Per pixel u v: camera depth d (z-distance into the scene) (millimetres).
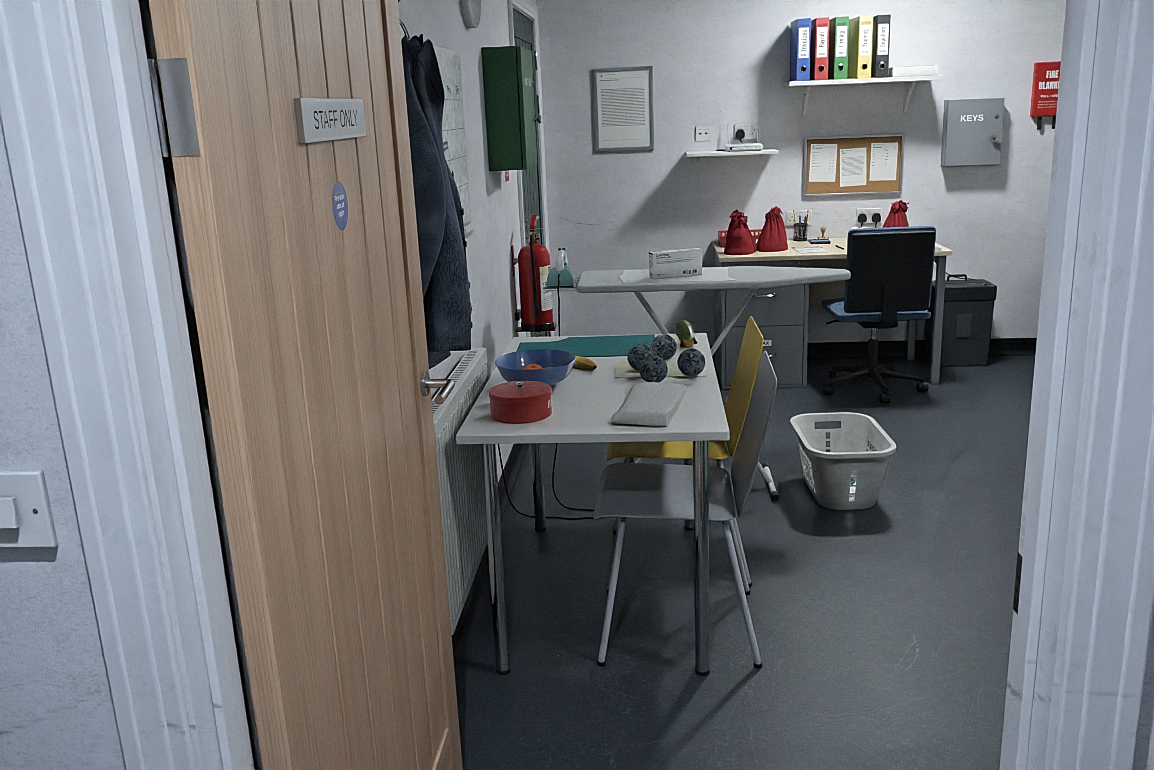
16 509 1026
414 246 1957
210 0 1070
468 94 3446
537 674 2760
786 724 2495
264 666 1222
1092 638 977
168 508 1045
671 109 5610
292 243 1317
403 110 1891
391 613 1764
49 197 928
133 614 1045
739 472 2821
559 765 2376
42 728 1112
